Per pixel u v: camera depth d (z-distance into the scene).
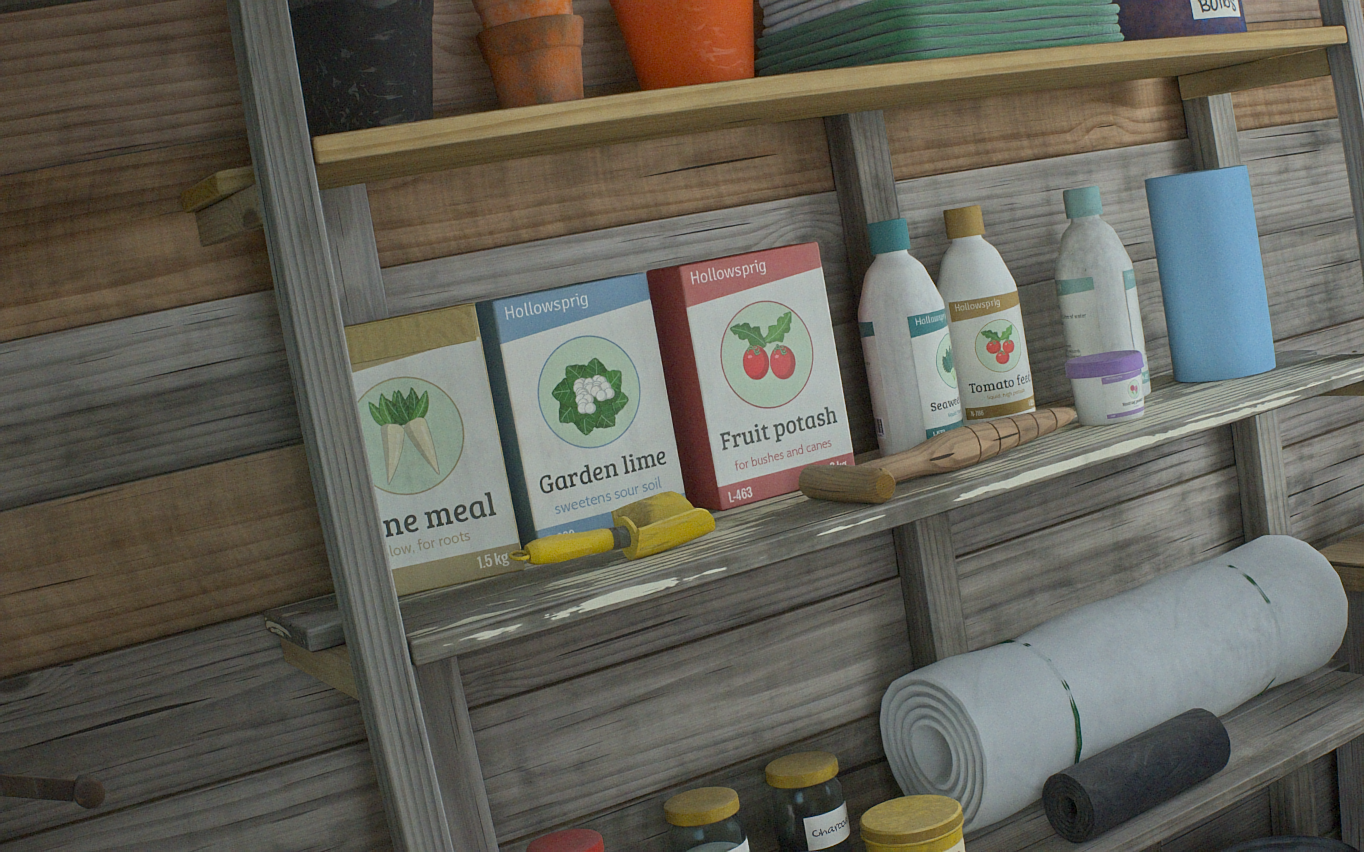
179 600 1.391
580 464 1.430
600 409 1.437
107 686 1.354
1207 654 1.691
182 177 1.380
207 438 1.403
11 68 1.302
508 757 1.546
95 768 1.353
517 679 1.554
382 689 1.152
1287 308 2.084
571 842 1.471
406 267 1.484
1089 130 1.903
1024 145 1.853
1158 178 1.737
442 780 1.462
